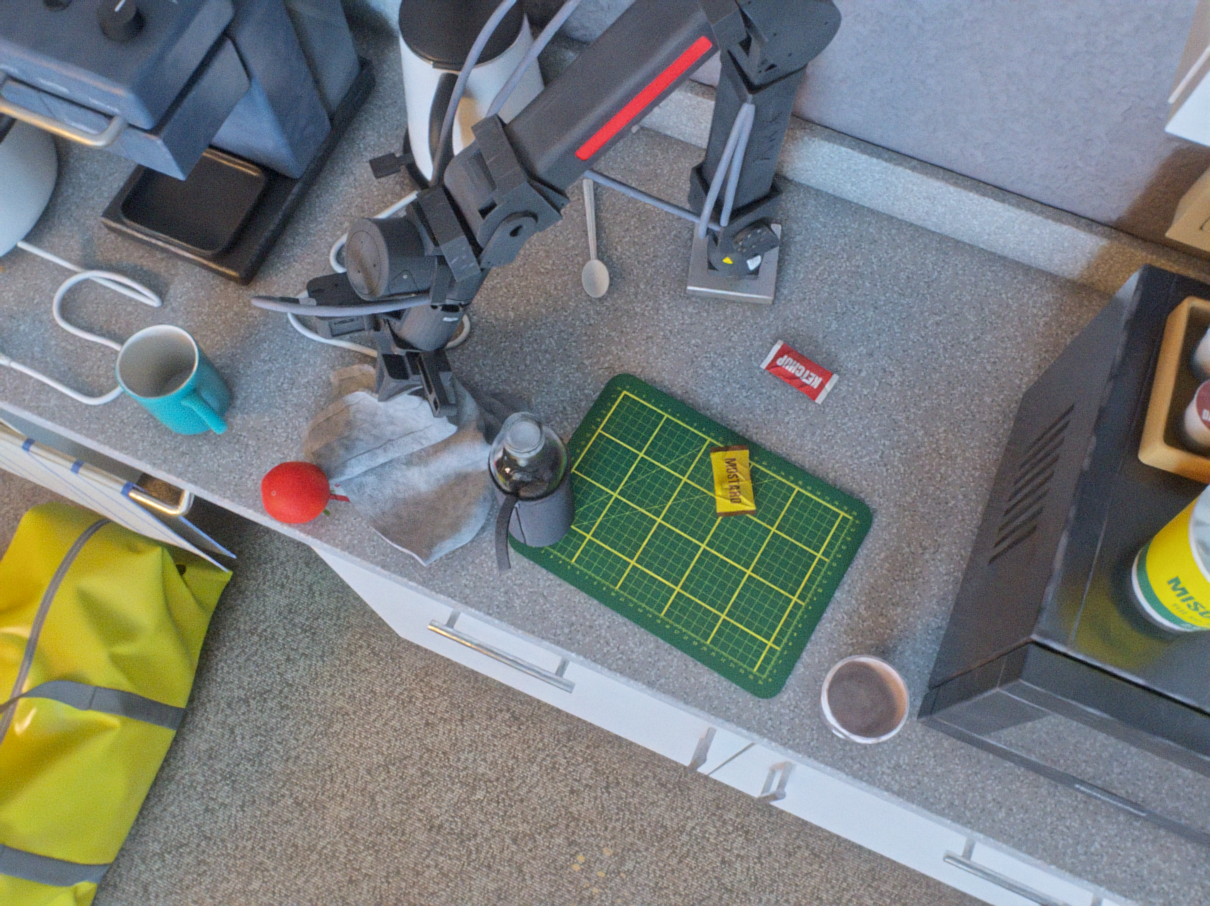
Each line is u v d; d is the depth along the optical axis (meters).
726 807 1.785
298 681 1.863
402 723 1.837
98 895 1.741
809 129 1.090
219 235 1.103
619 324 1.101
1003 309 1.105
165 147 0.896
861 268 1.123
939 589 1.001
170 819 1.783
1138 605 0.721
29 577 1.610
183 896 1.740
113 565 1.601
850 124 1.075
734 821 1.777
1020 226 1.075
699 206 1.001
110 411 1.069
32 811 1.521
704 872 1.750
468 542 1.019
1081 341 0.908
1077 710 0.710
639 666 0.976
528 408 1.053
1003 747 0.891
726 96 0.854
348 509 1.031
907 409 1.066
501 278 1.121
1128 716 0.697
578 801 1.790
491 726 1.834
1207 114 0.500
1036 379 1.077
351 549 1.017
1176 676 0.704
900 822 1.243
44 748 1.569
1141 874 0.912
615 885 1.743
